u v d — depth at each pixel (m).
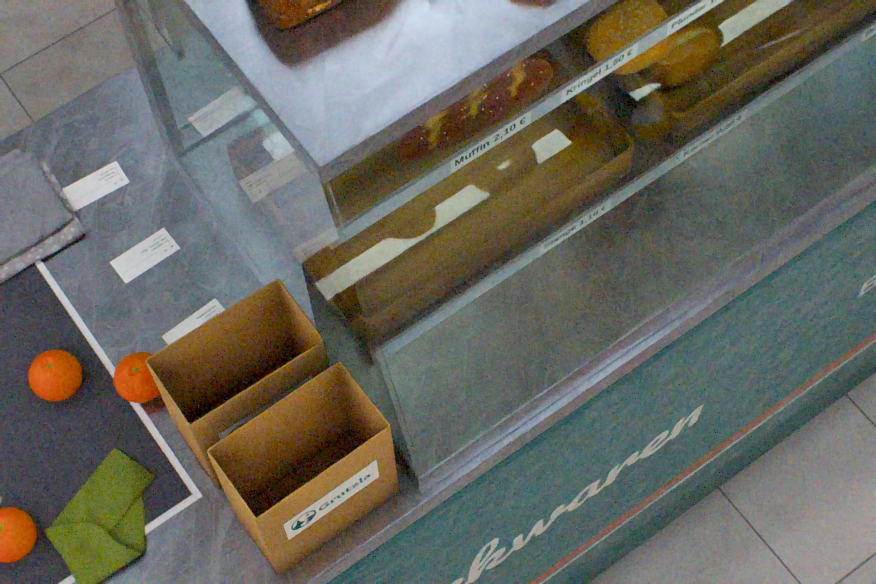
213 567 1.737
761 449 2.689
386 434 1.610
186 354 1.689
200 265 1.912
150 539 1.755
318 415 1.707
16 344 1.868
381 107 1.336
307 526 1.665
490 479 1.849
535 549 2.237
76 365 1.816
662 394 2.034
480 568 2.128
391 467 1.694
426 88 1.343
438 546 1.925
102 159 1.987
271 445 1.688
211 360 1.735
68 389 1.807
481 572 2.148
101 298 1.896
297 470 1.784
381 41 1.368
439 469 1.740
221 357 1.744
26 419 1.823
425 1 1.386
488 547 2.072
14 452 1.805
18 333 1.875
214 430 1.652
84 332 1.873
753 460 2.718
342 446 1.796
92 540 1.743
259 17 1.384
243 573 1.733
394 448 1.746
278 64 1.360
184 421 1.623
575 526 2.281
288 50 1.366
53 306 1.890
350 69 1.355
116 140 2.000
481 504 1.903
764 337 2.135
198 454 1.723
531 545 2.206
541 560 2.309
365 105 1.338
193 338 1.671
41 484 1.786
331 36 1.372
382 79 1.349
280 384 1.664
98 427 1.816
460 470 1.780
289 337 1.808
